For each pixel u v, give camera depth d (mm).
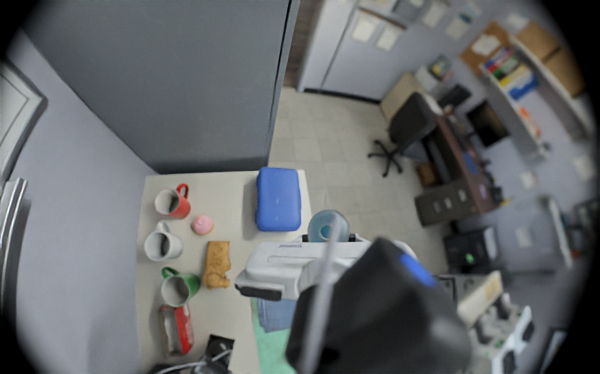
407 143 1335
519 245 1021
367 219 1626
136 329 326
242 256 483
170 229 442
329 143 1892
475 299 573
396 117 1468
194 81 275
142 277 391
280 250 202
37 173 145
